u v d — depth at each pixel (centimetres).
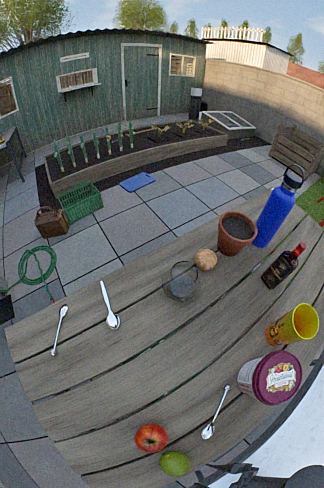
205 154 273.2
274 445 17.6
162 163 247.1
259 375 23.5
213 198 202.2
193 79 370.5
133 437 23.3
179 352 36.3
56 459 45.9
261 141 353.6
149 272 48.5
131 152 228.2
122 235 165.6
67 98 263.7
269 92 272.8
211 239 55.8
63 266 143.4
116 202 192.9
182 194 204.0
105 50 217.7
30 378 28.4
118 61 252.8
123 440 22.6
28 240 158.8
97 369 32.8
